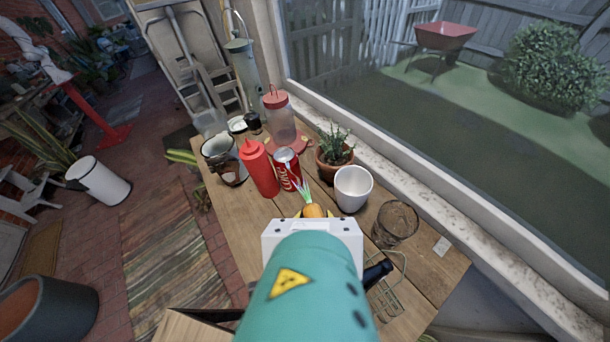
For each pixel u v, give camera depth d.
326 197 0.457
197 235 1.226
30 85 1.661
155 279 1.044
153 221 1.323
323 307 0.069
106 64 3.572
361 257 0.161
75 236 1.265
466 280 0.408
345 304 0.075
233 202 0.468
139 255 1.149
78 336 0.775
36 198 1.270
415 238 0.372
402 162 0.444
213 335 0.368
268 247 0.164
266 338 0.057
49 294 0.693
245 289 0.998
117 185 1.421
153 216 1.352
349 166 0.390
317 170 0.516
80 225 1.334
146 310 0.926
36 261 1.107
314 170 0.517
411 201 0.405
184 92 1.341
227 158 0.420
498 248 0.311
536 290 0.253
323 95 0.648
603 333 0.198
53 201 1.537
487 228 0.329
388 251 0.339
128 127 2.295
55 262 1.107
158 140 2.033
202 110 1.505
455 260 0.334
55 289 0.736
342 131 0.574
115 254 1.162
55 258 1.125
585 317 0.210
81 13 4.441
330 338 0.056
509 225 0.288
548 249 0.248
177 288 1.008
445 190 0.376
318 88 0.651
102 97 3.292
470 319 0.458
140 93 3.101
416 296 0.304
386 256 0.357
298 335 0.056
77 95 1.688
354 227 0.174
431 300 0.296
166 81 3.325
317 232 0.139
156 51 1.086
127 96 3.097
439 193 0.394
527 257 0.278
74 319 0.763
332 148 0.407
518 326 0.318
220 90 1.050
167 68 1.200
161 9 0.969
